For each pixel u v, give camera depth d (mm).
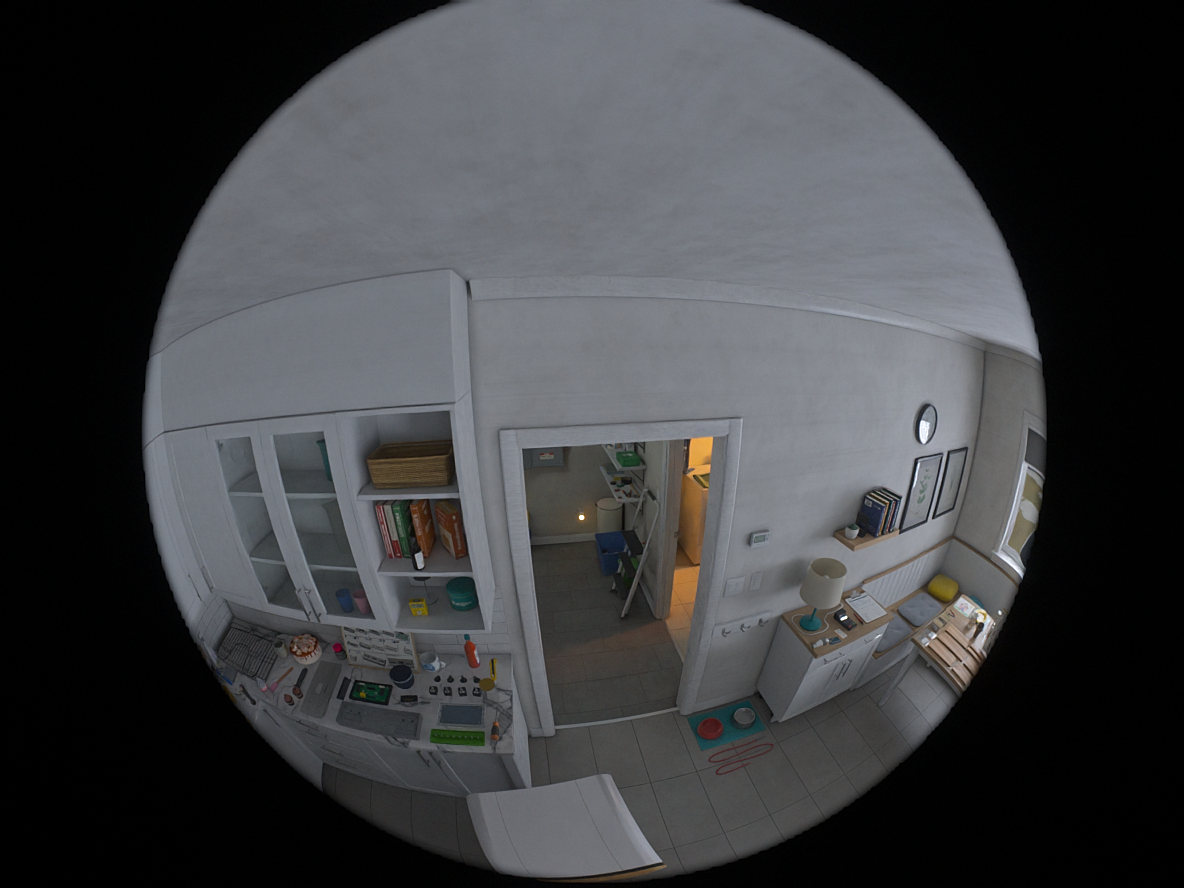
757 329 1574
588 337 1472
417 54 141
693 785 1559
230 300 715
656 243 847
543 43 162
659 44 163
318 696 1205
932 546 2323
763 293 1499
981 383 2023
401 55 134
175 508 937
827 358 1670
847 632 1762
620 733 2056
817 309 1589
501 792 851
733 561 1864
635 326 1490
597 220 663
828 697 1913
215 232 265
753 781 1484
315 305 988
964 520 2257
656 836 1169
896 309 1524
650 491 3385
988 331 1250
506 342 1427
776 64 156
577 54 181
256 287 702
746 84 200
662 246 877
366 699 1311
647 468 3449
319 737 1069
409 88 188
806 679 1742
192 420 944
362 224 514
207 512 1034
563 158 386
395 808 1124
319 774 1017
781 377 1650
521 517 1598
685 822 1258
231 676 936
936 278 681
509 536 1612
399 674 1444
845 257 751
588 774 1715
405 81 175
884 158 245
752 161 359
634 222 675
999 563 1620
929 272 651
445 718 1309
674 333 1522
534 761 1806
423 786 1310
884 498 1831
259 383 1002
